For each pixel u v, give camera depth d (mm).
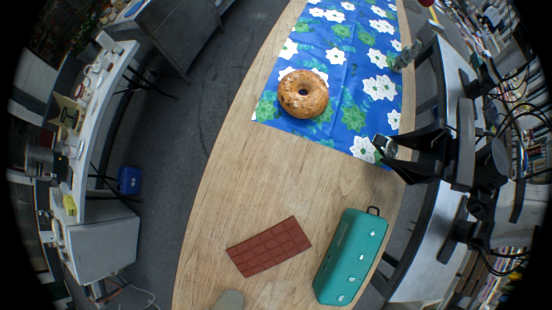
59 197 439
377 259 293
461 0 1771
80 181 502
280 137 344
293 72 331
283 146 341
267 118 351
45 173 266
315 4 419
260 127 348
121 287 810
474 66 925
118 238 835
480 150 128
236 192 326
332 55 378
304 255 302
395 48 389
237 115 354
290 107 322
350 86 362
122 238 885
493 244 95
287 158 337
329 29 396
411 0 1738
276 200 323
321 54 379
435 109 1274
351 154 335
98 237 614
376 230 232
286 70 370
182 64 1162
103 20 505
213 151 341
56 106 325
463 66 356
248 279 292
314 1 423
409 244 302
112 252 741
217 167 335
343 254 234
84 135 550
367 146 338
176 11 804
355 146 338
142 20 596
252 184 329
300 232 306
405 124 347
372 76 368
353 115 350
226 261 300
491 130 1036
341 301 210
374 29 402
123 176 1034
